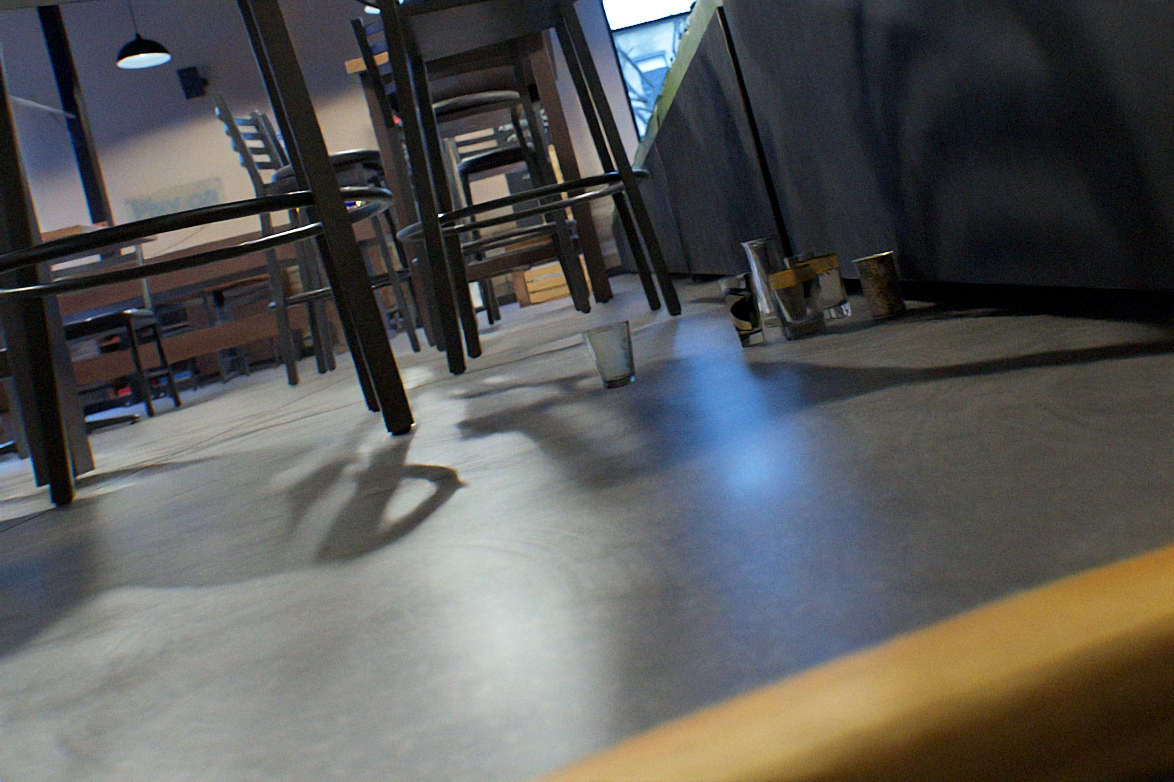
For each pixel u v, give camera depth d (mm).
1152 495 396
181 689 475
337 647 471
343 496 896
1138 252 671
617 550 502
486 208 2050
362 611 518
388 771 329
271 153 4292
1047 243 794
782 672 323
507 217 2542
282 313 3827
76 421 1964
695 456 672
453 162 11225
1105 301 887
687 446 711
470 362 2345
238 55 11224
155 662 533
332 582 596
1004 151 825
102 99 11131
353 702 397
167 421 3620
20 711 515
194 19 11236
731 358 1144
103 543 1015
